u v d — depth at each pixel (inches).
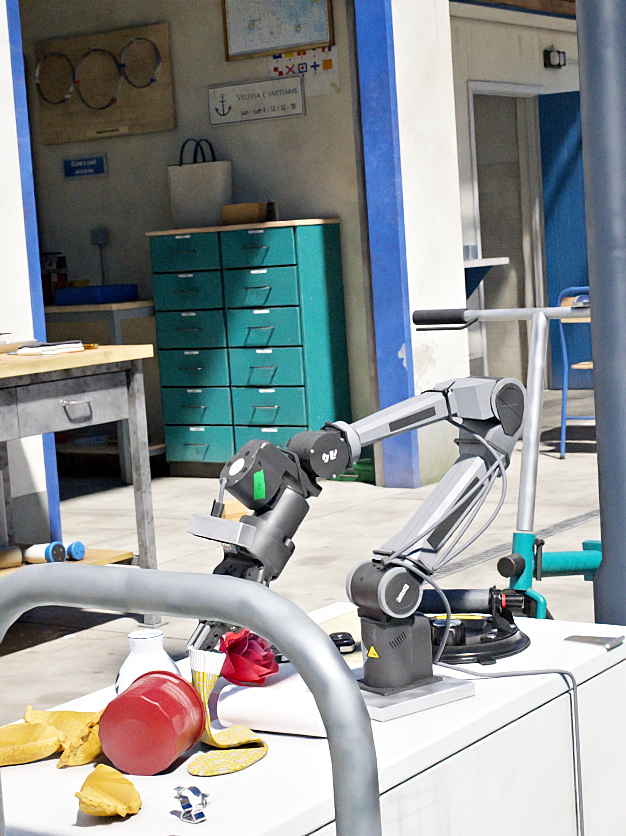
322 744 76.08
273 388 315.75
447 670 87.52
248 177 331.07
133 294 338.58
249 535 75.37
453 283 309.01
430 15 301.89
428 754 75.47
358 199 298.54
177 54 337.64
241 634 88.08
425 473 301.33
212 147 328.33
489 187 471.60
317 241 313.88
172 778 72.60
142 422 199.95
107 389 196.11
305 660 51.54
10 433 183.57
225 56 329.81
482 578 217.59
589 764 88.55
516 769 82.11
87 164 354.83
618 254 96.20
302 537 256.74
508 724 81.83
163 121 340.70
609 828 90.55
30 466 221.64
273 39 322.99
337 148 318.02
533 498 121.23
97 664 185.29
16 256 219.33
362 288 318.61
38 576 58.00
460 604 91.59
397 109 292.82
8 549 196.10
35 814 69.07
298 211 325.06
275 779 71.54
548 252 457.62
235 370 320.52
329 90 317.40
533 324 122.70
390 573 80.67
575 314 121.10
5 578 59.30
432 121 302.69
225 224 319.03
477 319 125.65
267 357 315.67
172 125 339.47
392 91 291.49
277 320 313.25
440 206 305.12
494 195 470.99
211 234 319.86
